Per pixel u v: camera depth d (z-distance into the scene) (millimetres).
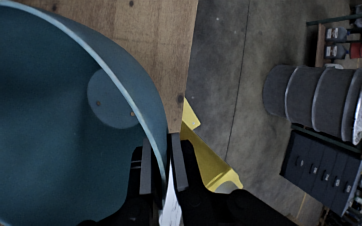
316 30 2065
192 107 1212
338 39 1671
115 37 232
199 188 58
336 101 954
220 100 1333
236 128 1469
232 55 1338
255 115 1578
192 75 1180
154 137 65
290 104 1303
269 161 1851
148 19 254
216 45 1250
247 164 1637
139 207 50
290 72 1405
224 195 60
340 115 924
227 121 1401
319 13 2078
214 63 1260
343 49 1641
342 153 1380
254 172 1729
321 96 1056
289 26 1707
